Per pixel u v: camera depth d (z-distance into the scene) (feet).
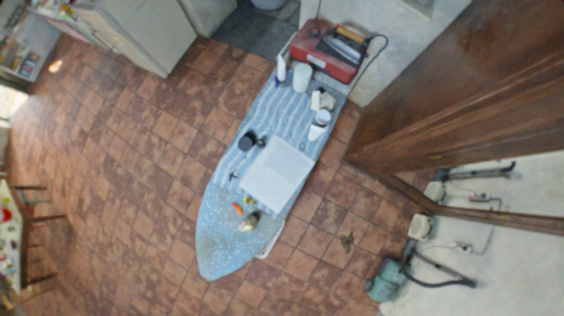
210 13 5.566
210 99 6.233
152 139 6.132
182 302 5.651
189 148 6.110
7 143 6.216
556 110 0.567
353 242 5.850
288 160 3.180
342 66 2.908
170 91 6.273
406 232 5.859
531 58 0.592
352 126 6.149
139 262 5.764
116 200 5.950
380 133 3.441
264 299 5.695
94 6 2.542
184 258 5.804
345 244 5.846
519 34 0.685
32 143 6.193
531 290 1.484
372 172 5.088
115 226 5.867
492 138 1.303
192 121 6.173
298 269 5.787
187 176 6.028
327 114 2.954
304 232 5.900
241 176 3.162
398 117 2.885
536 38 0.535
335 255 5.821
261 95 3.273
